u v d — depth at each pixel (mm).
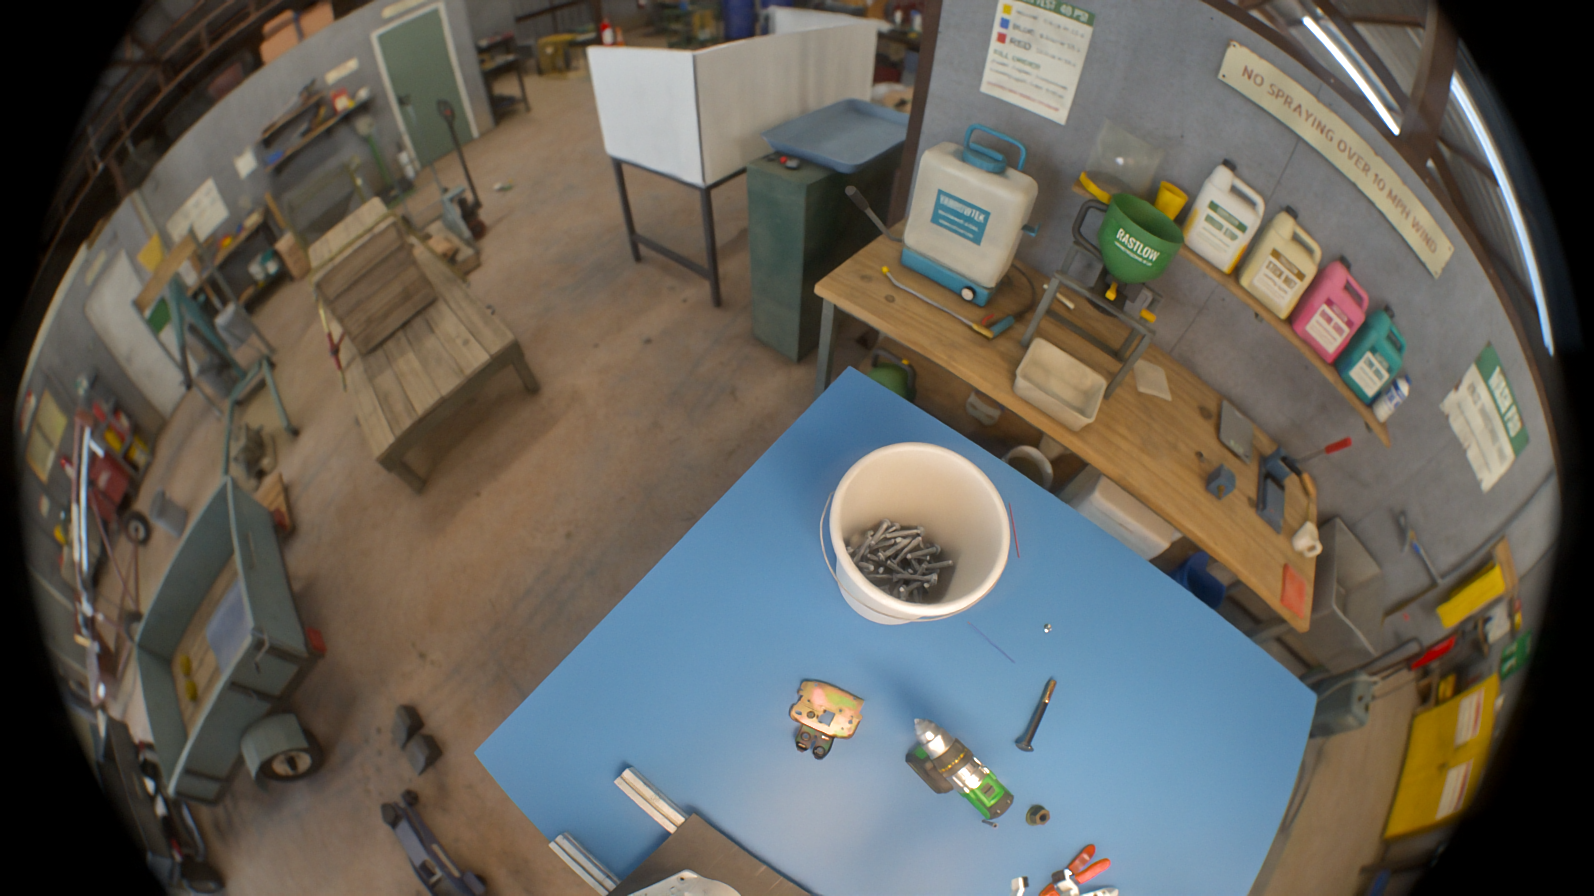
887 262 1552
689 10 5646
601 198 3456
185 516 1603
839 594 947
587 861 585
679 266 2920
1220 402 1279
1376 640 723
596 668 839
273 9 1448
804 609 928
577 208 3382
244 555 1023
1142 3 702
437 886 894
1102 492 1422
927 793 718
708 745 771
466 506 1964
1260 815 523
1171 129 917
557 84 5809
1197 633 853
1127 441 1175
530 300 2756
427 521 1904
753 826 684
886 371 1842
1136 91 916
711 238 2311
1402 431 677
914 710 813
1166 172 1018
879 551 945
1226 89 702
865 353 2532
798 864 641
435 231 3133
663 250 2666
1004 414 2014
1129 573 957
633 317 2656
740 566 975
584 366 2447
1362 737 983
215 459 1950
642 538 1934
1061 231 1419
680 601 929
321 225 2396
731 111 1837
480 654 1596
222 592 1110
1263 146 721
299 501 1875
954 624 910
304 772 1003
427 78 3578
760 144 2116
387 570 1741
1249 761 629
